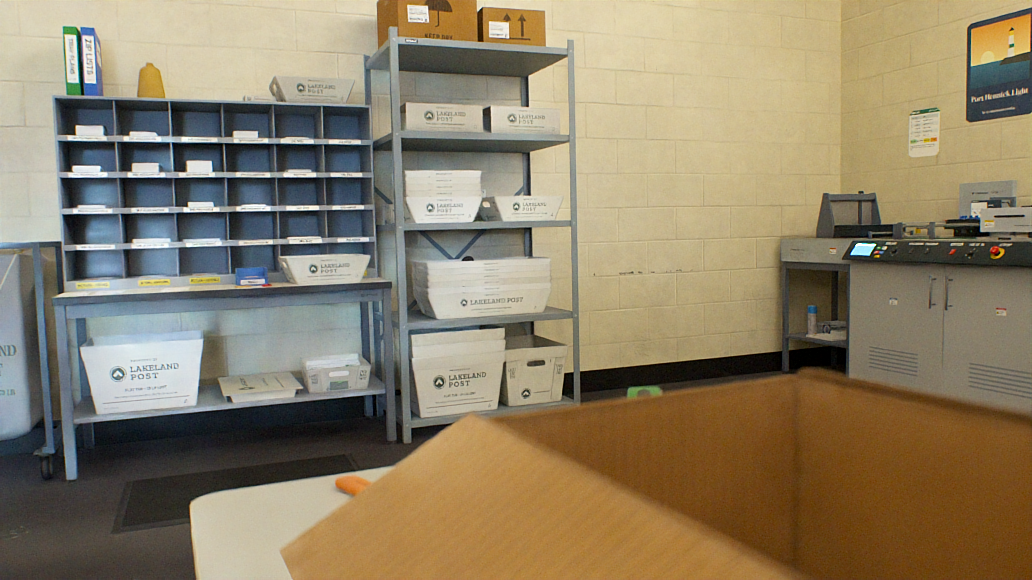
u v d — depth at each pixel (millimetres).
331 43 4023
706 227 4947
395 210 3582
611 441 428
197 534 649
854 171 5208
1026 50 4075
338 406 4149
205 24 3796
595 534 253
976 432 380
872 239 4342
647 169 4762
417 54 3766
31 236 3579
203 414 3900
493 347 3821
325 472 3213
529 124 3842
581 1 4529
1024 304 3504
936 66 4584
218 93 3838
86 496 3000
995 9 4222
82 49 3343
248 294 3347
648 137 4750
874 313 4305
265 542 630
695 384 4846
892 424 423
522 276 3899
